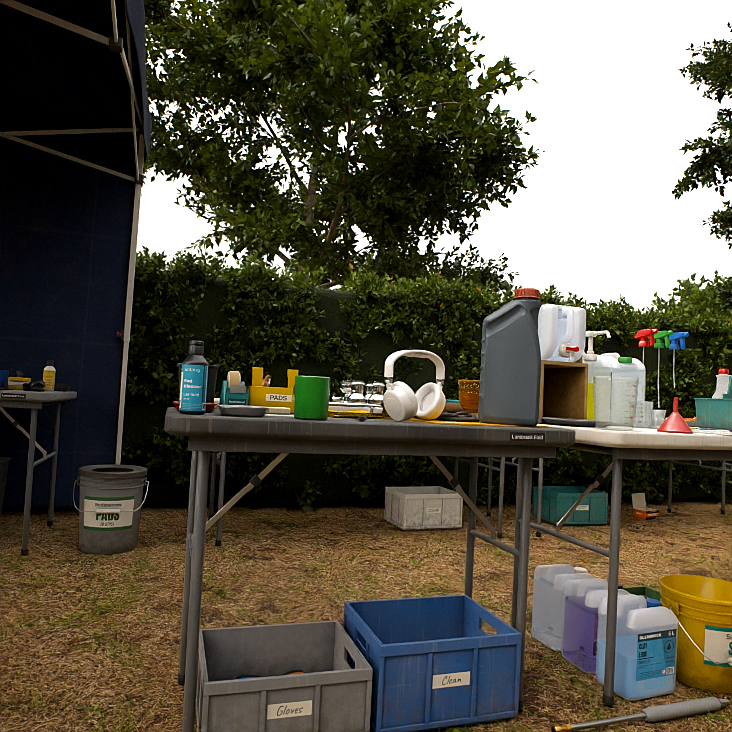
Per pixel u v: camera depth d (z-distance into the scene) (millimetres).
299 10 10676
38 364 3337
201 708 1315
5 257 3307
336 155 12192
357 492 4138
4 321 3293
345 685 1331
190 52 13437
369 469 4128
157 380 3811
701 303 30447
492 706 1443
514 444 1423
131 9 2179
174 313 3732
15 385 2873
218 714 1244
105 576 2410
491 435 1394
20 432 3304
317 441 1299
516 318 1520
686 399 5154
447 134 12408
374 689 1390
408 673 1379
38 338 3342
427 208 14766
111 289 3474
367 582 2504
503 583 2597
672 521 4257
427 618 1703
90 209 3455
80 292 3420
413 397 1422
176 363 3851
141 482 2842
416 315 4330
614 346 4933
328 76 10831
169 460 3766
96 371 3438
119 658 1693
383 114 11344
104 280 3463
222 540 3103
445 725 1396
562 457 4703
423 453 1376
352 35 10429
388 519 3730
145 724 1363
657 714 1468
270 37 10488
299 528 3477
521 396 1500
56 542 2870
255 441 1258
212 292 3939
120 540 2743
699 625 1657
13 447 3292
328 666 1609
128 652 1729
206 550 2893
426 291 4352
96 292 3447
